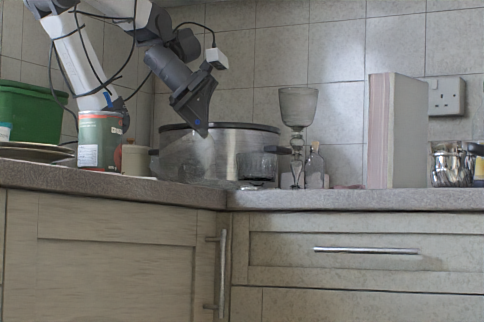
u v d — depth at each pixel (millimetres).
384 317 1989
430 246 1963
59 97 2263
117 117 1887
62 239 1759
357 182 2653
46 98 2231
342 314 2031
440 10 2577
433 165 2011
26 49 2538
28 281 1676
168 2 2919
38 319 1708
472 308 1909
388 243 2003
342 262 2047
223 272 2089
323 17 2729
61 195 1745
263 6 2817
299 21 2762
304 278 2075
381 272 1998
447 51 2561
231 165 2512
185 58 2268
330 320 2042
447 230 1941
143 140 2938
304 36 2752
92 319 1824
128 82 2881
